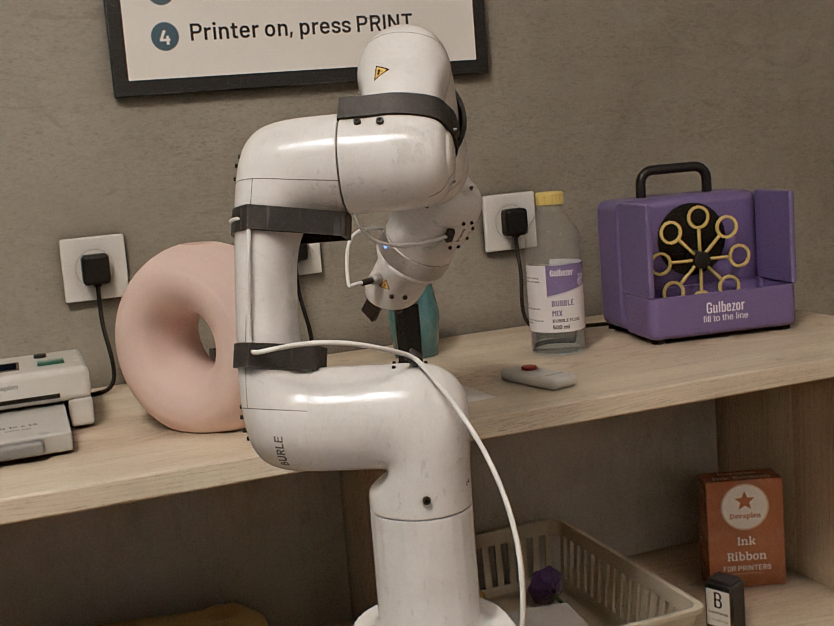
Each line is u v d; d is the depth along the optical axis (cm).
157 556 149.7
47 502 100.3
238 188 85.0
